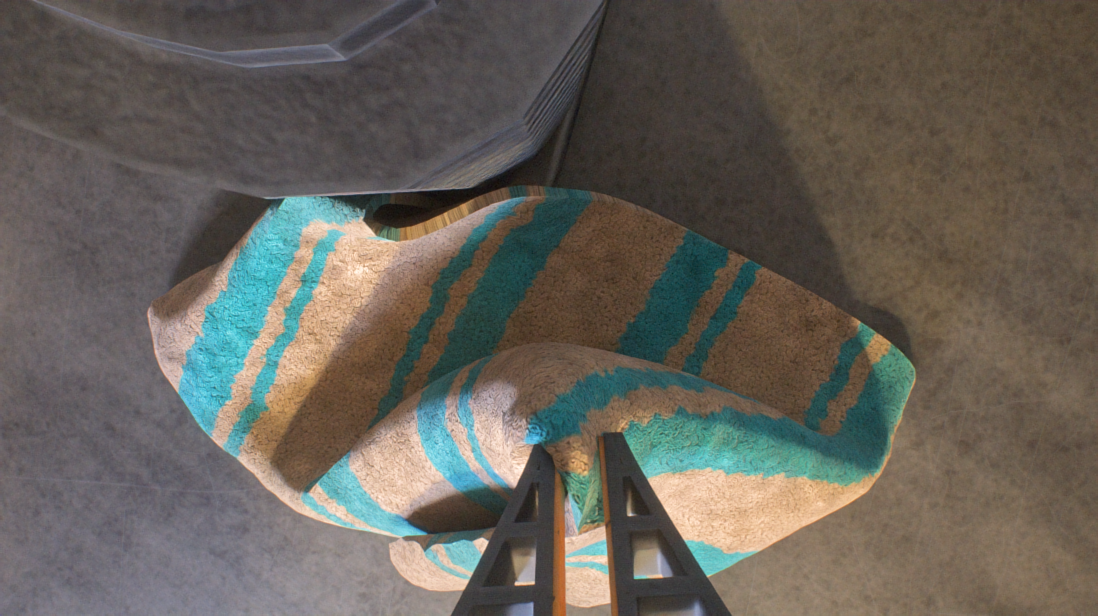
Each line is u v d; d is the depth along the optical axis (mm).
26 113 112
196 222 256
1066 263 237
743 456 176
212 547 270
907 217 239
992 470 246
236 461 265
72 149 257
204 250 257
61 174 258
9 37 110
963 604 252
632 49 239
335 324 243
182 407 264
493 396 154
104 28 108
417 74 107
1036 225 236
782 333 241
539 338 243
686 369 240
